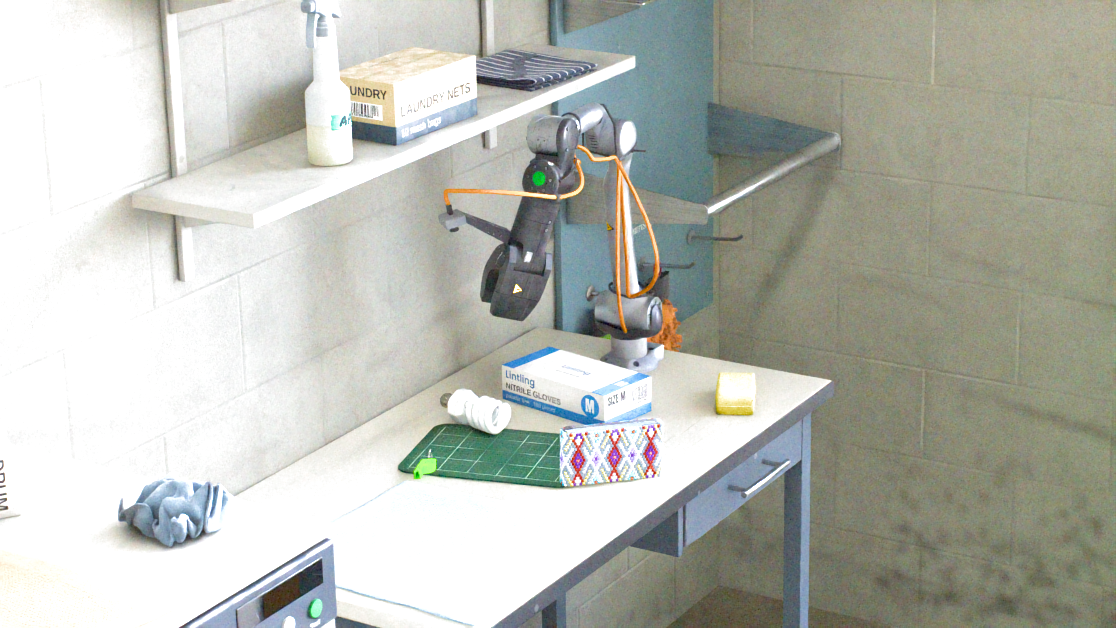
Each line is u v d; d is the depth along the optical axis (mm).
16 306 3514
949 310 5142
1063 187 4932
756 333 5401
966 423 5197
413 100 3905
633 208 4682
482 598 3622
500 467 4091
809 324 5326
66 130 3546
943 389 5203
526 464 4101
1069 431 5079
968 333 5135
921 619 5393
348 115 3776
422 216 4371
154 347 3790
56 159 3537
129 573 2957
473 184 4498
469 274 4534
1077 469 5094
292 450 4141
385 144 3899
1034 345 5065
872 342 5258
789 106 5200
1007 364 5108
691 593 5533
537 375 4321
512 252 4149
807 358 5353
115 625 2814
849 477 5384
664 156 5069
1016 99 4931
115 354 3714
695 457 4126
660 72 5000
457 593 3642
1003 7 4889
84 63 3560
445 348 4500
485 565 3731
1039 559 5200
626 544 3862
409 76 3899
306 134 3965
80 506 3150
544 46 4521
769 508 5514
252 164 3803
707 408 4335
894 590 5407
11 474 3104
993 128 4974
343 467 4113
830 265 5257
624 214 4358
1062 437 5091
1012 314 5070
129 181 3681
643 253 5055
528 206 4143
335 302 4183
